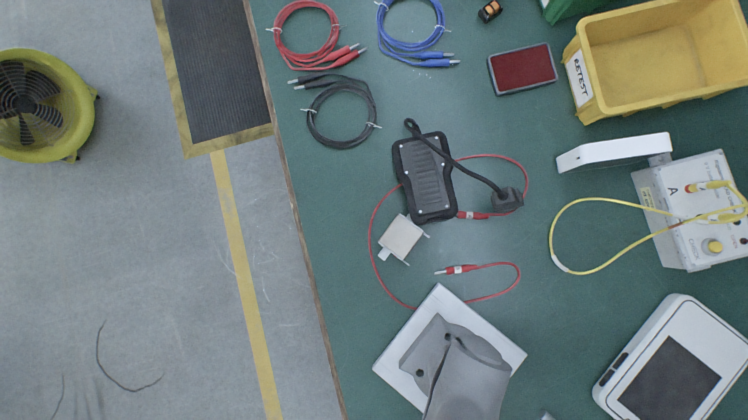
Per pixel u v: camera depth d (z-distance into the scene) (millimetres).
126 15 1350
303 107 491
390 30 492
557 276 450
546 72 463
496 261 456
